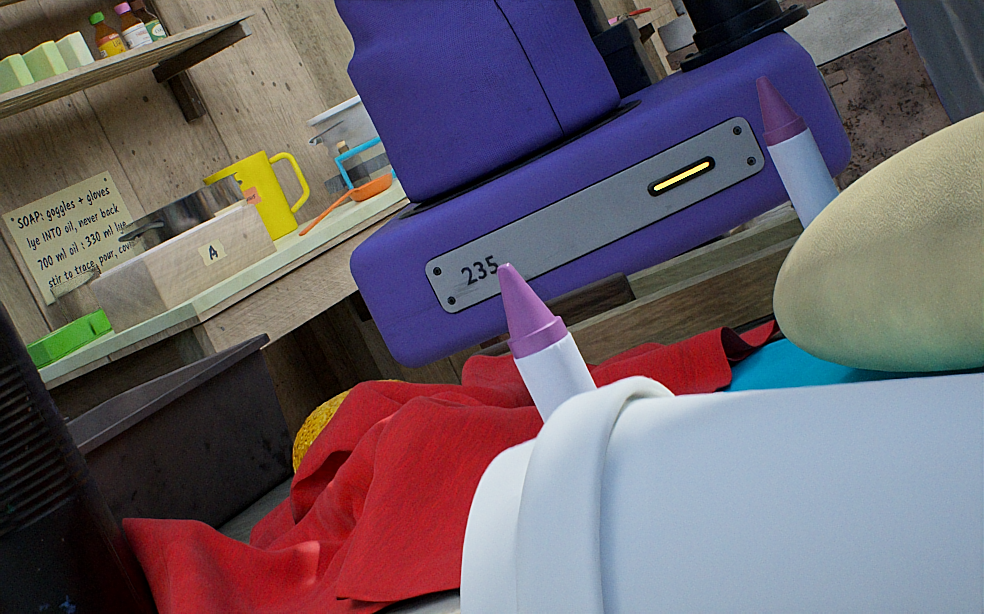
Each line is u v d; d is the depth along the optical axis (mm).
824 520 260
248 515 930
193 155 3414
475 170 1095
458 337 1076
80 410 2672
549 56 1097
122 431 882
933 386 278
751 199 1040
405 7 1106
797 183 691
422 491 645
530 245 1051
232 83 3573
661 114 1035
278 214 3257
